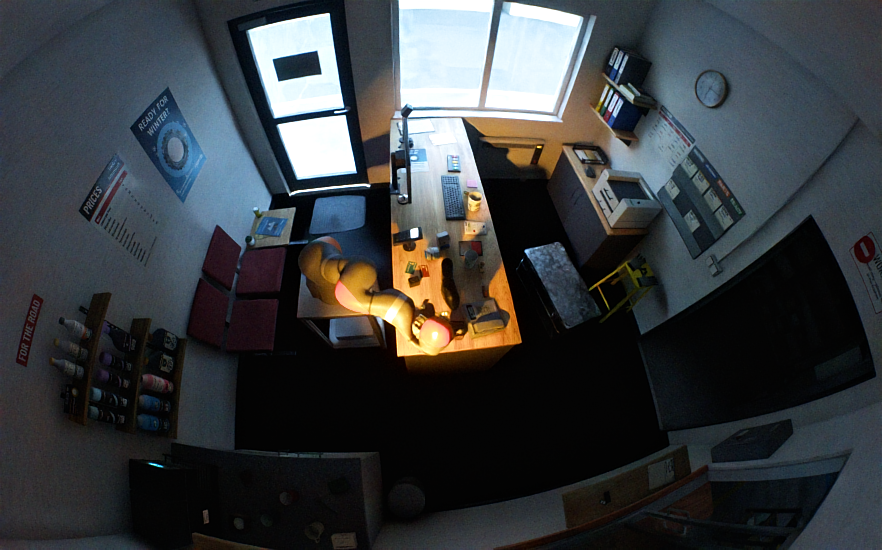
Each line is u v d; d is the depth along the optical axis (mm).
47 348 515
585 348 2571
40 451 324
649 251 2406
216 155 1972
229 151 2170
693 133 1662
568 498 1175
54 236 588
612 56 2004
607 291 2887
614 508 1130
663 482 1176
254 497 1116
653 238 2335
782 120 891
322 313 1718
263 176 2913
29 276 449
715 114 1405
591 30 1860
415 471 2006
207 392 1705
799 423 840
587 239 2714
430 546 1157
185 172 1591
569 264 2600
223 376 1954
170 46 1115
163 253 1407
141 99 1022
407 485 1661
